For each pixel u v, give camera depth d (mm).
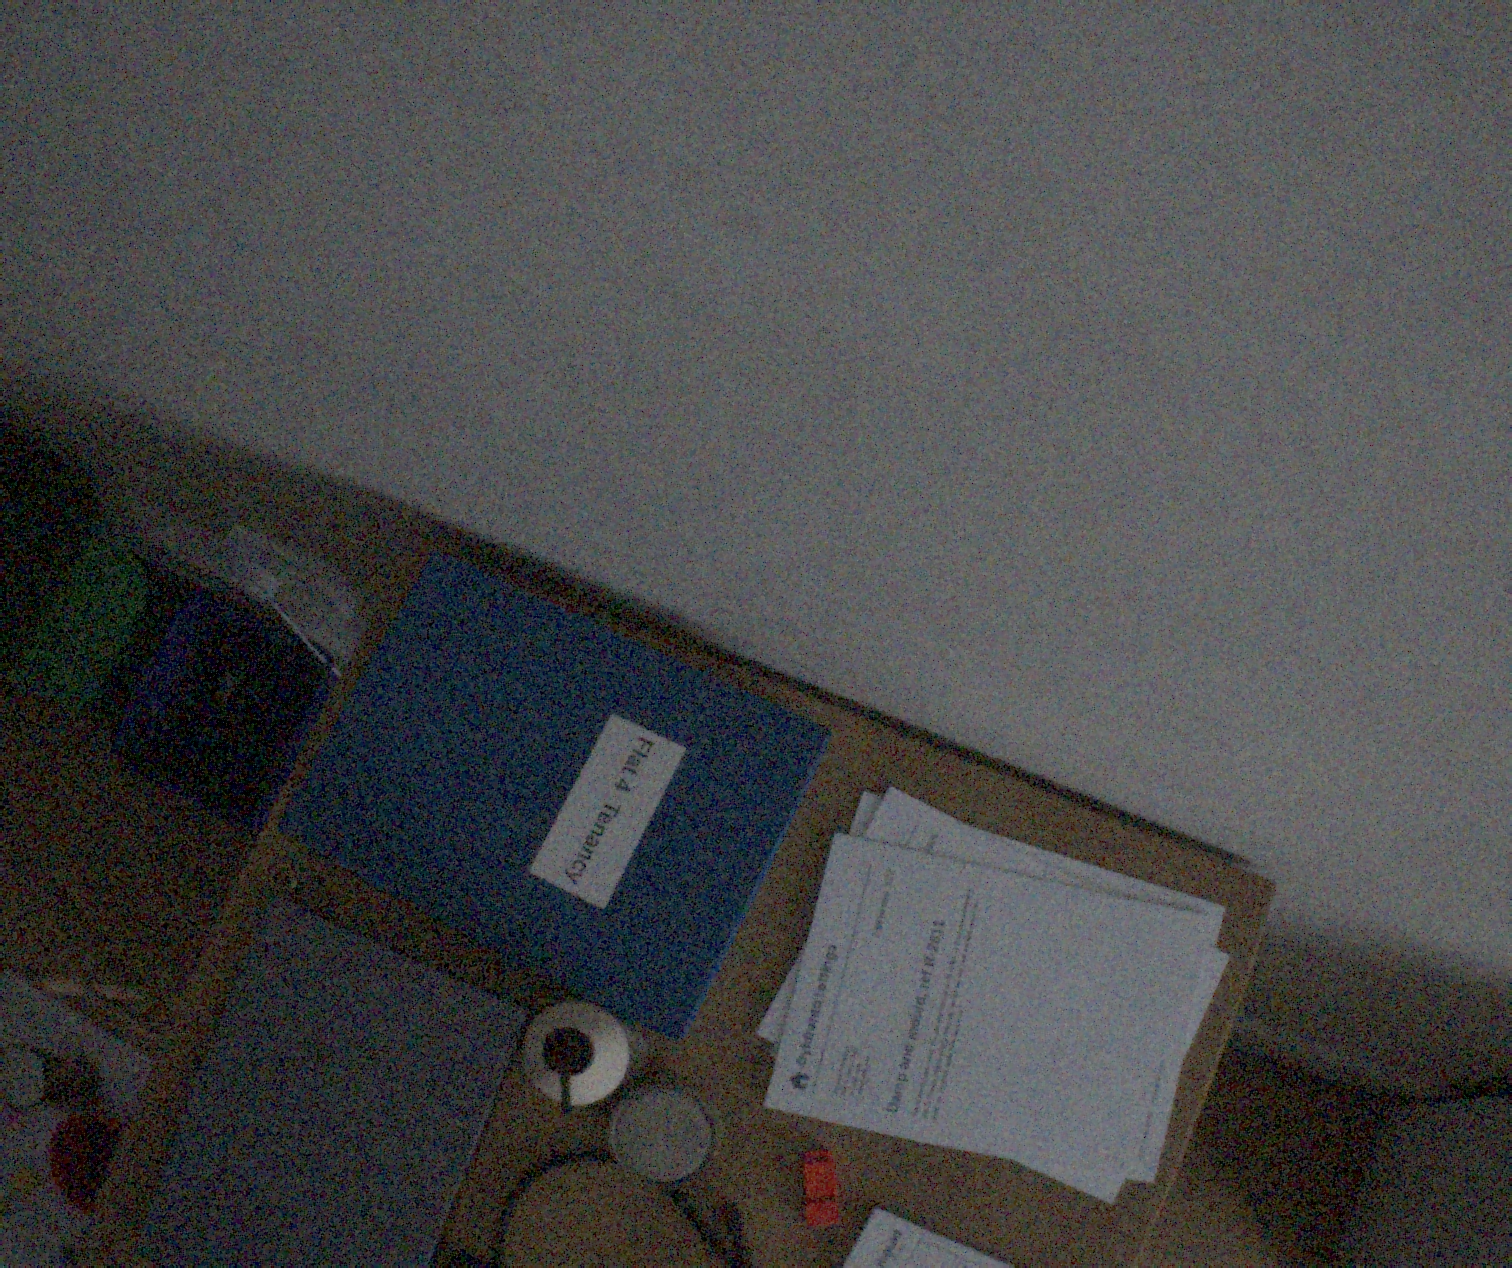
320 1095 853
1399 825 759
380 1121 847
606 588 996
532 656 949
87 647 1513
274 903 904
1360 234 363
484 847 898
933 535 689
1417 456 445
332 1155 837
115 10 515
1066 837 943
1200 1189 1508
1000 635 768
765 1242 839
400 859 895
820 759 955
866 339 549
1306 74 317
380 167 572
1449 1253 1171
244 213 667
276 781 1515
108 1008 1381
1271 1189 1502
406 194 586
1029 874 931
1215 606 623
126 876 1667
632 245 555
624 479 794
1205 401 482
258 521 1277
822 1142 865
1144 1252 1480
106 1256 819
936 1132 862
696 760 920
